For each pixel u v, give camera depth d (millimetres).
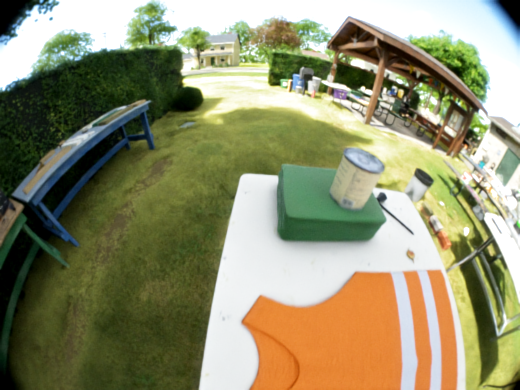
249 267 394
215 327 290
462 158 4361
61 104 898
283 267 398
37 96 513
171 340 723
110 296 806
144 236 1217
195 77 10896
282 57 5781
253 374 227
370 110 3438
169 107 3470
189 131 2585
